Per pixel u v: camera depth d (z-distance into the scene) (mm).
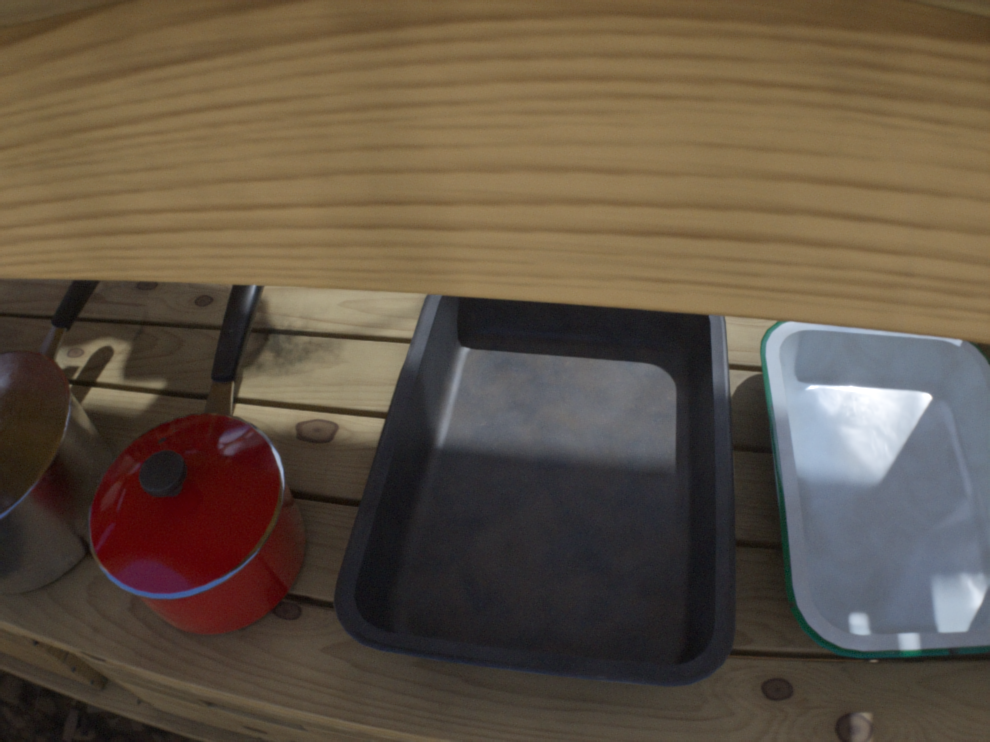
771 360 566
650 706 443
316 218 127
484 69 100
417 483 558
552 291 131
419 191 119
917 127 92
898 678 433
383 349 665
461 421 603
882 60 86
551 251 124
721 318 583
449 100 105
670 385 613
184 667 475
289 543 496
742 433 578
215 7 96
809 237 112
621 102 100
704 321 595
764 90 94
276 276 139
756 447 572
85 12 98
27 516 469
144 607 507
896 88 89
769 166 103
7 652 740
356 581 456
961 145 92
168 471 446
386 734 452
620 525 531
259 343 681
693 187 109
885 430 566
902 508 517
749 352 634
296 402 631
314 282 139
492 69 100
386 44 99
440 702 455
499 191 116
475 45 97
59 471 491
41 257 146
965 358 560
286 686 466
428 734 441
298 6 95
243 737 704
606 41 93
